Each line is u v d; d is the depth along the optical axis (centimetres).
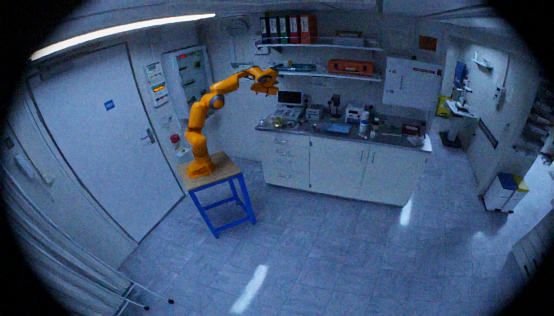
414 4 67.1
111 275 117.0
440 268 164.6
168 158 229.2
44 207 108.1
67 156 125.0
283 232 218.9
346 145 196.8
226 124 292.2
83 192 141.4
